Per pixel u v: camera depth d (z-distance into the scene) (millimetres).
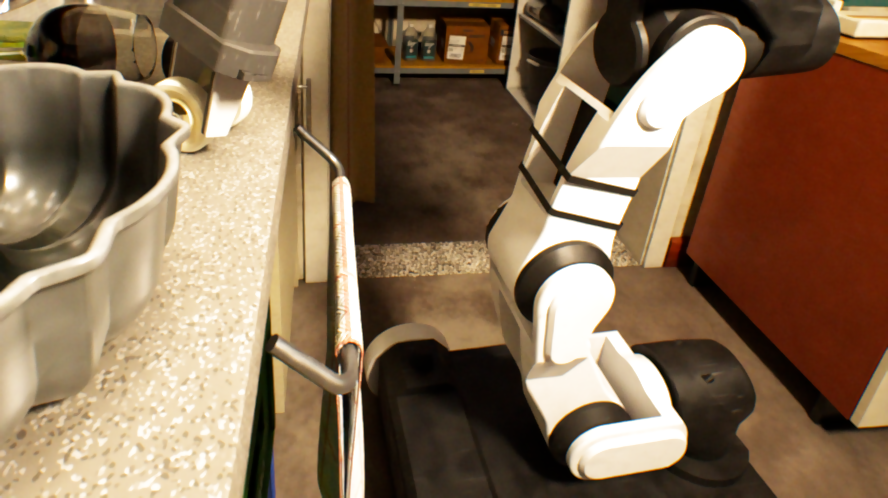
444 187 2037
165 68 545
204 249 327
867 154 1063
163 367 247
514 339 876
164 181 226
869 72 1060
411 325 1144
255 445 724
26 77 340
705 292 1561
